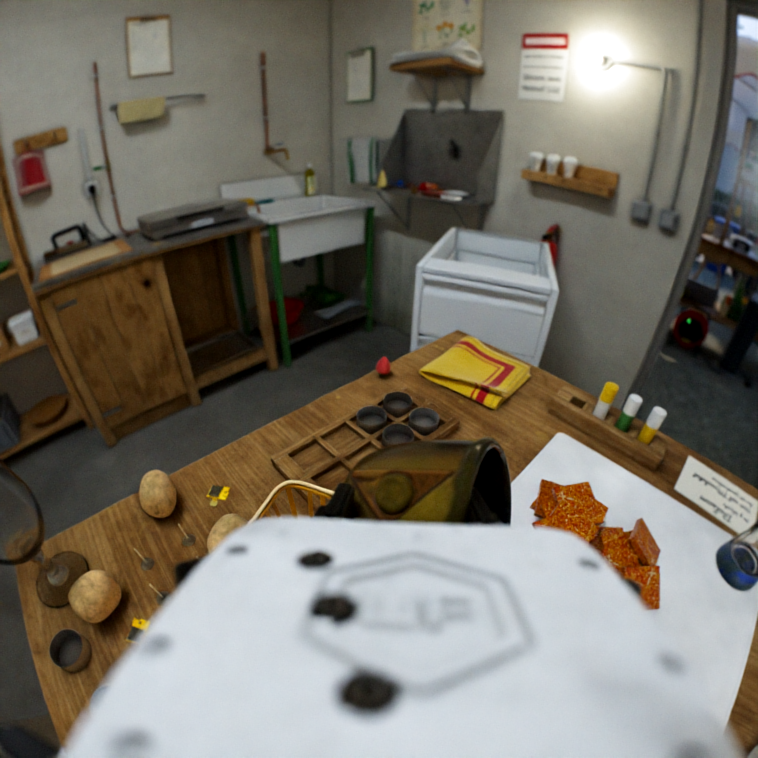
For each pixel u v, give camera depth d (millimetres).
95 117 1238
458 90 1361
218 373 1898
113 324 1356
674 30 687
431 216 1906
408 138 1758
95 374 1386
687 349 2476
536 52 1094
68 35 910
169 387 1677
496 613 59
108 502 1337
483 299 1029
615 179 1153
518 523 370
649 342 1336
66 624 257
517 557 79
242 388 1979
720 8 516
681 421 1777
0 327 1225
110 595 264
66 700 201
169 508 356
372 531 94
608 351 1498
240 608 59
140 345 1483
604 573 71
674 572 304
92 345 1326
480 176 1447
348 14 1567
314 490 313
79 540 333
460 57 1157
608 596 62
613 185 1170
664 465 430
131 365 1492
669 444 462
